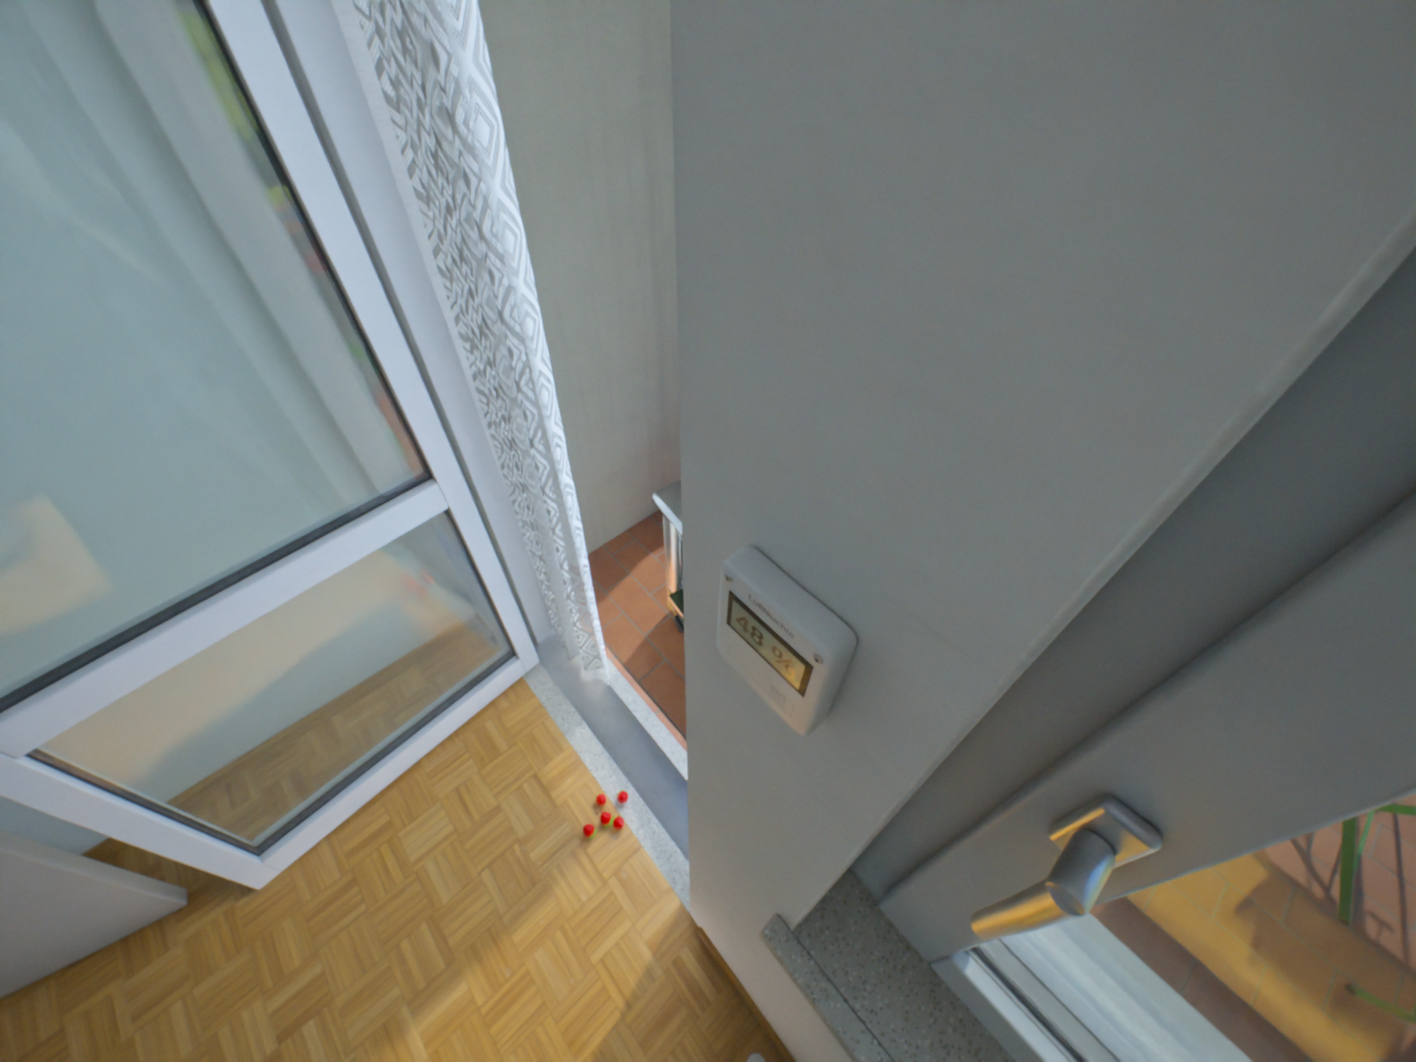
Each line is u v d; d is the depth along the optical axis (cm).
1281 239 10.7
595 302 161.0
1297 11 9.3
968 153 13.8
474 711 179.2
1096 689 30.9
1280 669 21.8
